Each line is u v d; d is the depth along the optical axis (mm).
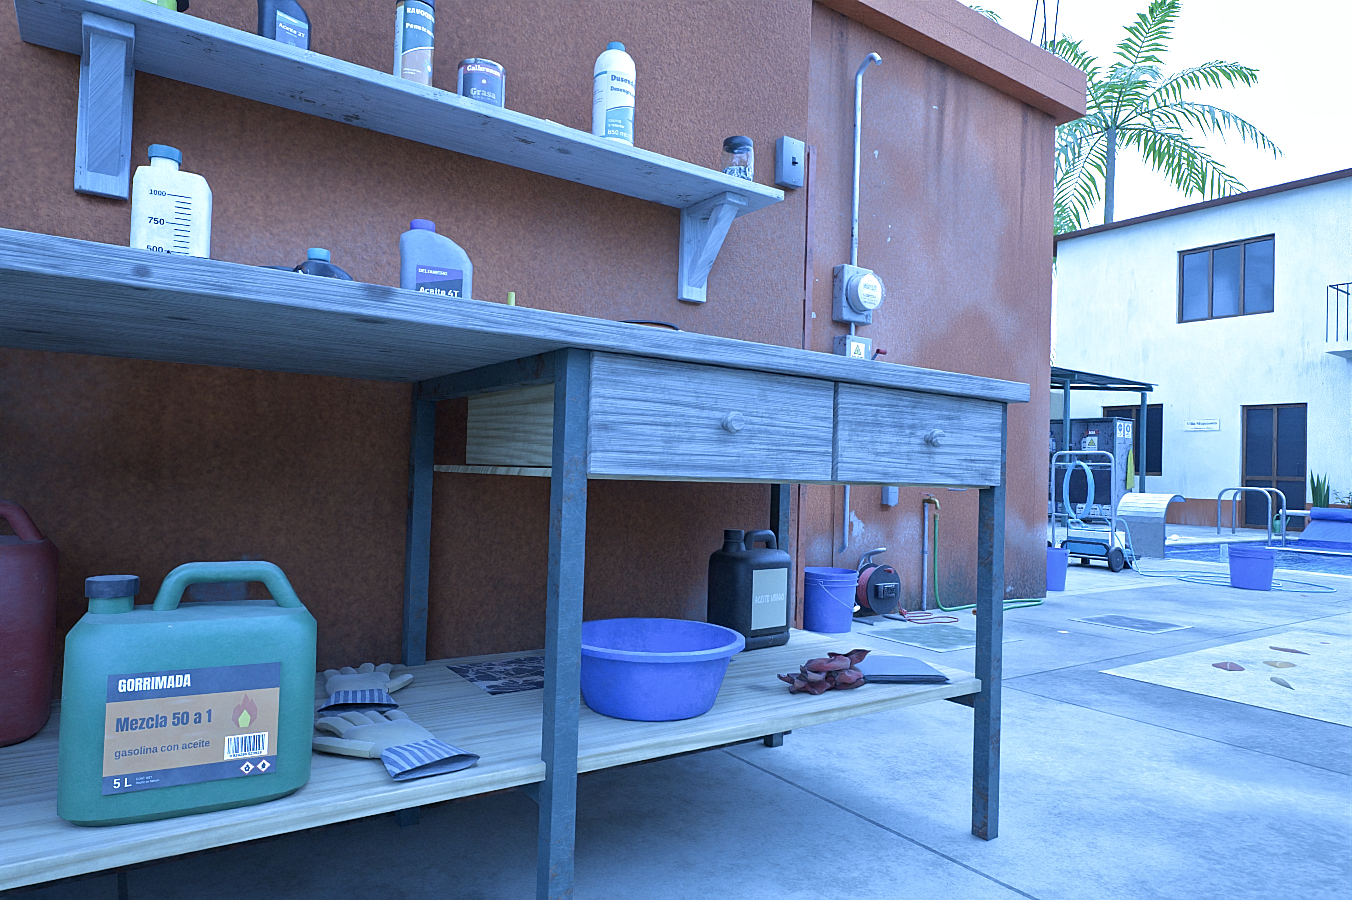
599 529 1805
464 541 1631
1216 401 15086
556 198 1748
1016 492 4676
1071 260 17471
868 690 1443
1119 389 14941
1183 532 12680
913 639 3408
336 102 1417
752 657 1675
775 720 1255
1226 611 4523
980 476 1501
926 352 4232
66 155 1272
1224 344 15017
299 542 1459
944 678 1499
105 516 1298
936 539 4143
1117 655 3246
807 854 1447
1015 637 3556
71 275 724
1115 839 1550
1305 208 14084
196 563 908
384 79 1349
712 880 1344
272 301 815
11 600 1023
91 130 1239
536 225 1721
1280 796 1796
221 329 990
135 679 816
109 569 1301
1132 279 16414
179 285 770
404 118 1474
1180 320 15733
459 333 960
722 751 1971
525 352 1100
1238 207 14922
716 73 1993
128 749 813
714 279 1987
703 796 1693
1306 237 14055
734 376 1175
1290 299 14208
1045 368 4846
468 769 1005
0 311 910
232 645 861
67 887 1258
